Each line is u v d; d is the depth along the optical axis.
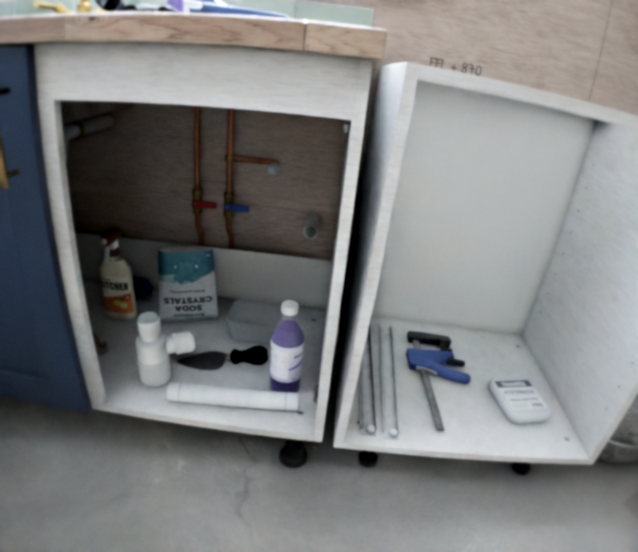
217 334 1.136
